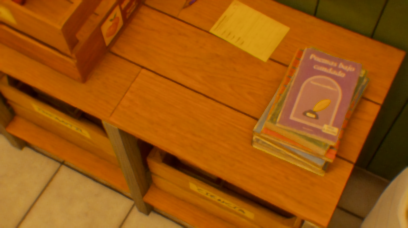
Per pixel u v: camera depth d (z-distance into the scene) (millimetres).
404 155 1651
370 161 1788
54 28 1093
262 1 1359
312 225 1133
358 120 1210
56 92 1258
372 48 1291
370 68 1268
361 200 1800
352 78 1132
